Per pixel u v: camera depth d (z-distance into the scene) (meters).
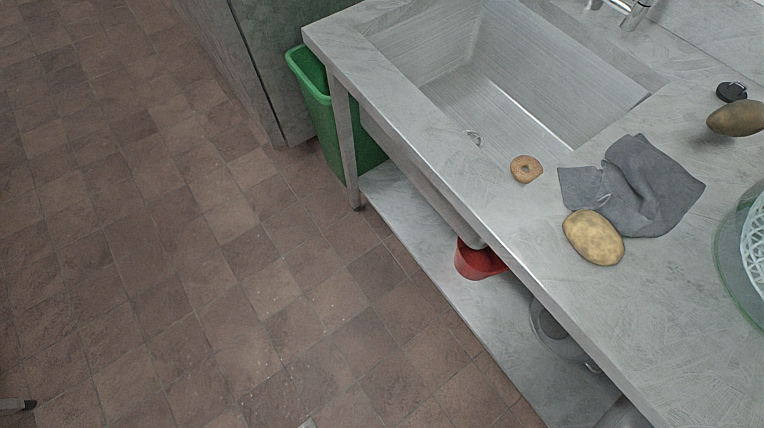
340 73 0.690
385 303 1.356
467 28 0.991
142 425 1.162
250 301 1.355
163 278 1.394
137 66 1.952
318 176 1.625
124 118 1.776
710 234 0.526
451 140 0.604
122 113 1.791
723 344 0.453
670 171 0.556
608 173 0.544
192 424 1.165
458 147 0.597
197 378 1.229
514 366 1.057
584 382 1.038
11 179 1.601
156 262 1.424
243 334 1.299
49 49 2.010
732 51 0.680
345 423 1.170
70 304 1.344
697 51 0.718
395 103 0.643
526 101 1.006
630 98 0.757
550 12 0.803
